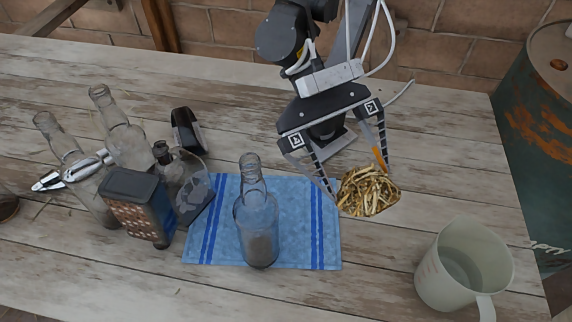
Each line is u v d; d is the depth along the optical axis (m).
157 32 1.589
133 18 1.659
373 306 0.592
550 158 0.819
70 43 1.115
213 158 0.805
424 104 0.935
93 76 1.002
